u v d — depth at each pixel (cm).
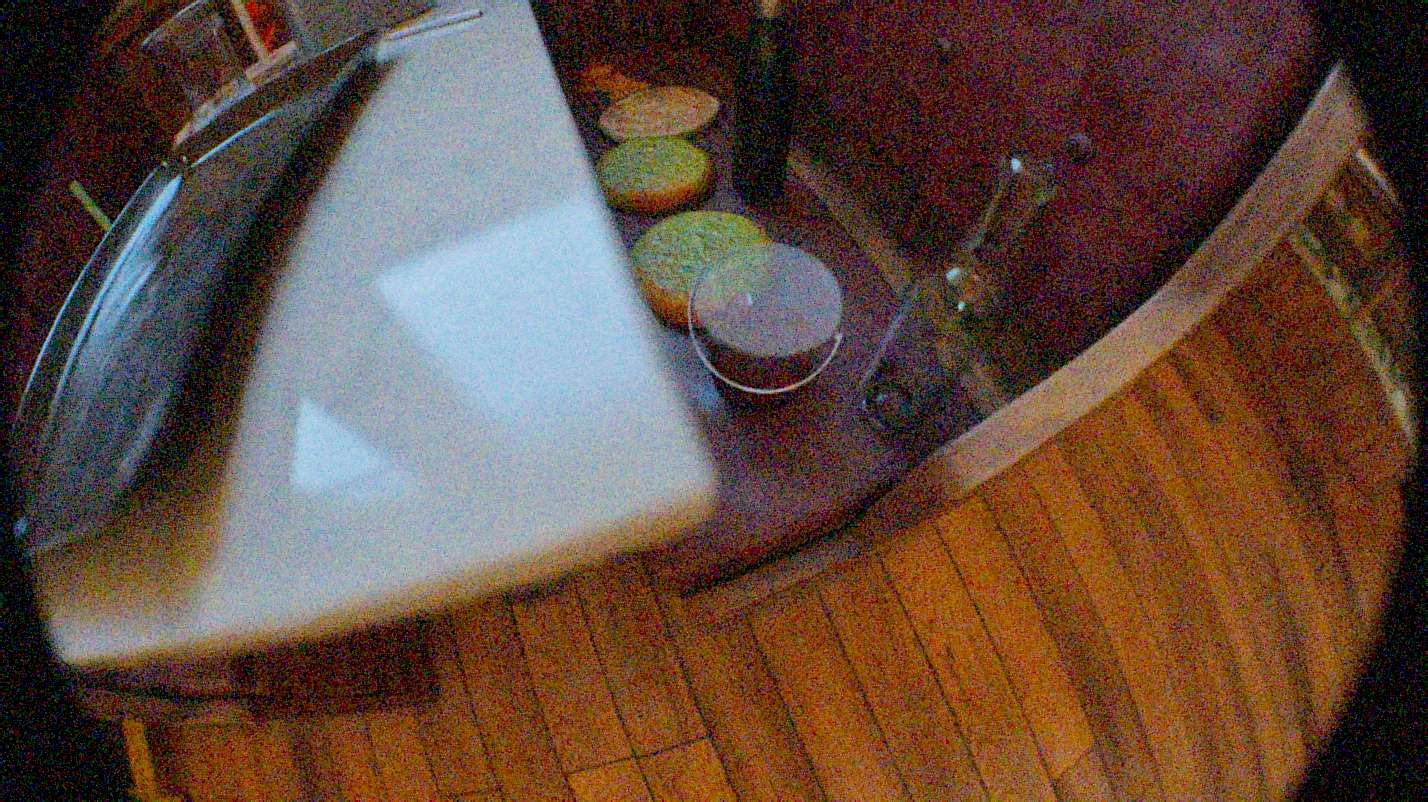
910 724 62.7
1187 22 11.5
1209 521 74.7
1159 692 57.0
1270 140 10.6
